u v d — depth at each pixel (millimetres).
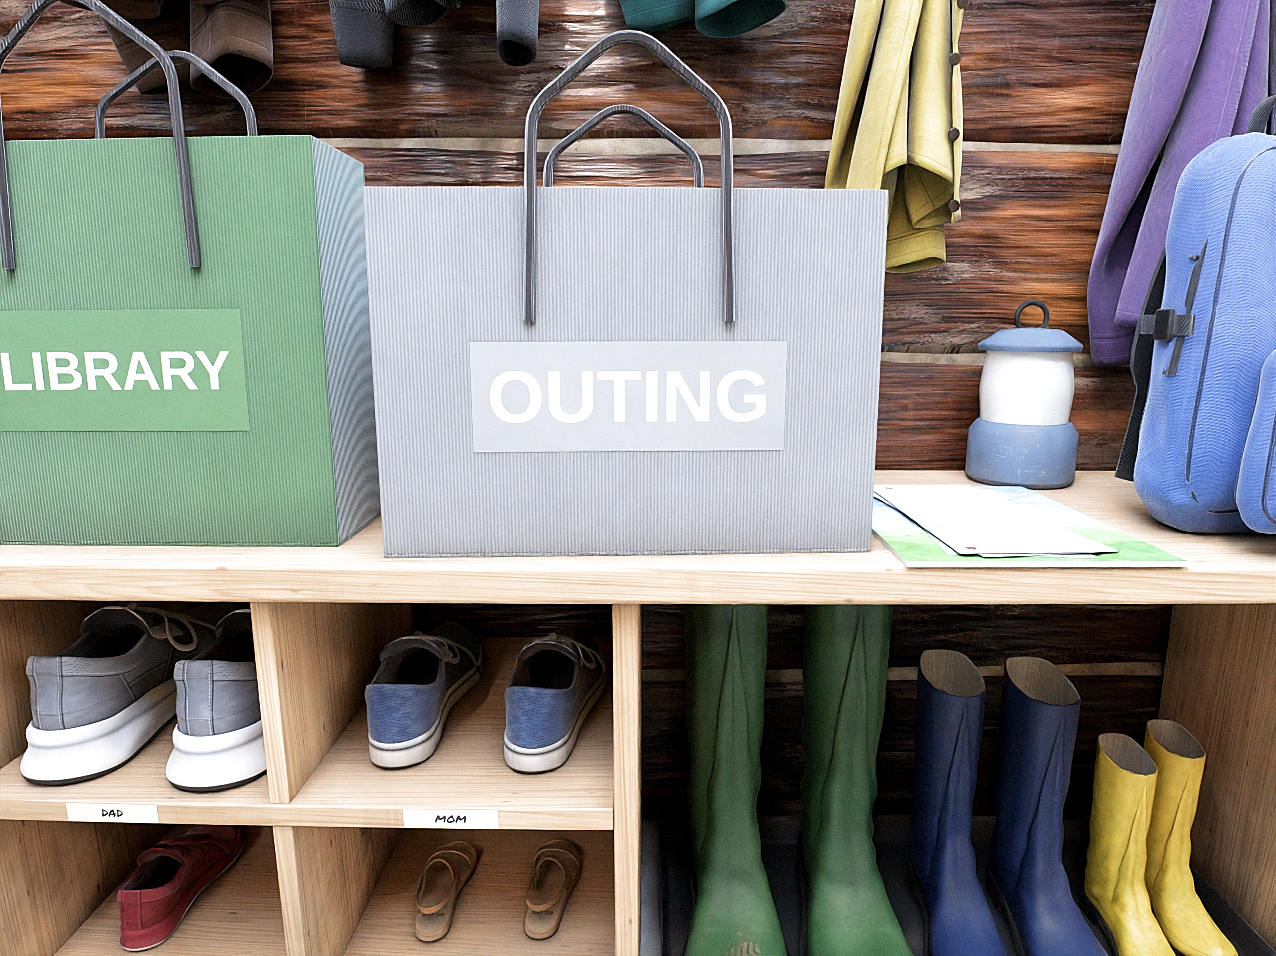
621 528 598
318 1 867
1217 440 615
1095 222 898
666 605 990
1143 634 992
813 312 575
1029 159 889
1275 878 802
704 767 844
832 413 589
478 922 797
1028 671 880
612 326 571
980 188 892
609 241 561
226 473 614
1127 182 801
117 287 589
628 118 884
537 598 583
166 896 768
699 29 815
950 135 757
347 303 642
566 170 897
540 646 747
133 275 588
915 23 735
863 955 741
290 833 647
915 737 885
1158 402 656
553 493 592
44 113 890
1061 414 831
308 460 612
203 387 602
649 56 872
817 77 876
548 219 556
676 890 908
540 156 897
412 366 570
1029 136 887
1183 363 630
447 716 788
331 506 618
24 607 718
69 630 776
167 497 618
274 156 572
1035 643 992
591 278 565
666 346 575
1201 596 578
